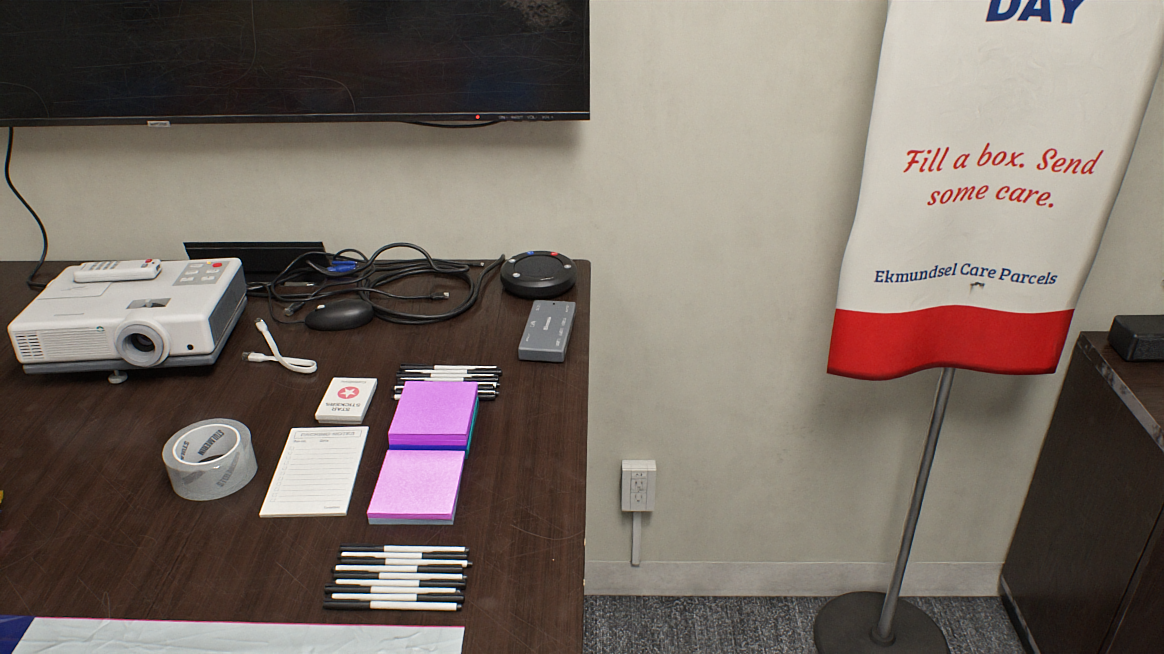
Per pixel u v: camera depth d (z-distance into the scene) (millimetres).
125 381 1359
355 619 971
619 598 2170
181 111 1510
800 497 2019
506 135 1600
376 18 1424
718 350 1822
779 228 1680
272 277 1684
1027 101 1354
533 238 1704
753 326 1791
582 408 1288
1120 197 1629
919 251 1475
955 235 1471
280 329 1481
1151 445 1517
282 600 994
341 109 1502
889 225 1456
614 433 1938
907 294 1513
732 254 1710
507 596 996
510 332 1463
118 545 1067
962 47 1307
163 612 980
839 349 1589
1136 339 1626
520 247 1714
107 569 1034
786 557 2116
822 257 1709
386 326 1484
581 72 1461
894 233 1461
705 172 1627
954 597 2152
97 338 1298
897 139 1386
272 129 1605
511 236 1703
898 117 1369
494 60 1454
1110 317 1760
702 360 1836
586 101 1483
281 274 1604
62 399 1321
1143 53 1317
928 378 1845
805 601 2152
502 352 1414
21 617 973
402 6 1413
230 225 1705
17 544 1069
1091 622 1700
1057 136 1377
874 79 1531
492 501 1126
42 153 1637
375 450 1214
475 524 1092
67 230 1718
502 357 1402
